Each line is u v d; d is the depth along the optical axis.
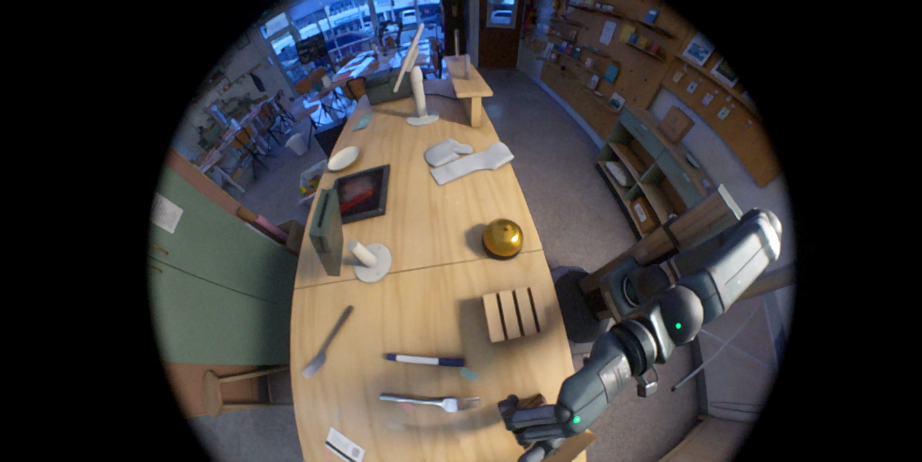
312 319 0.331
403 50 1.839
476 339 0.327
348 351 0.312
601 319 0.930
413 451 0.247
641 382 0.163
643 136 1.056
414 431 0.262
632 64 0.965
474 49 2.698
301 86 1.632
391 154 0.510
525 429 0.137
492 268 0.376
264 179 1.889
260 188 1.816
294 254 1.330
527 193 1.616
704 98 0.528
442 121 0.577
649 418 0.892
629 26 0.713
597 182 1.714
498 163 0.468
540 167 1.755
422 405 0.282
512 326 0.297
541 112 2.247
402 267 0.376
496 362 0.312
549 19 1.492
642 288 0.470
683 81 0.624
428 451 0.248
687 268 0.327
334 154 0.533
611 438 0.876
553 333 0.329
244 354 0.637
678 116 0.733
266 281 0.931
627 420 0.914
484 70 3.039
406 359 0.301
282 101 1.308
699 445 0.532
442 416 0.275
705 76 0.442
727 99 0.384
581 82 1.728
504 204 0.433
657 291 0.181
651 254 0.523
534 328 0.295
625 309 0.533
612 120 1.546
